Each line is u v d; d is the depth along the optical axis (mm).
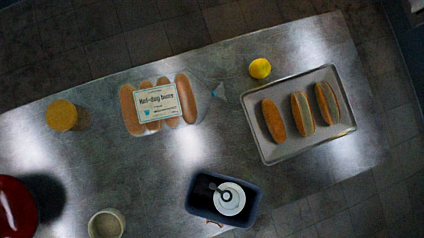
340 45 898
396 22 1883
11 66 1601
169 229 785
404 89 1926
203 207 704
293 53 875
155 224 782
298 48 878
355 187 1814
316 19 895
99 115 787
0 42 1601
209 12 1786
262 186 828
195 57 835
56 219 747
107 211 717
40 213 683
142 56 1710
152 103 718
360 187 1819
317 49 886
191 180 668
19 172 744
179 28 1753
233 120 834
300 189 842
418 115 1925
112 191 775
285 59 870
